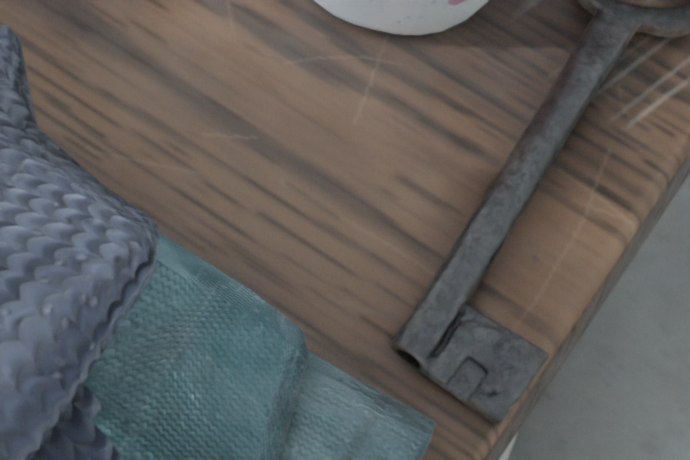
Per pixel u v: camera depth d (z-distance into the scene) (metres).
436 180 0.386
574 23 0.404
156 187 0.386
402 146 0.390
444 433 0.361
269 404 0.350
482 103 0.395
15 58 0.329
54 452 0.287
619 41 0.394
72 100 0.395
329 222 0.382
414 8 0.387
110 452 0.290
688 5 0.398
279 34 0.402
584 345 0.743
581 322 0.379
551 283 0.376
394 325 0.372
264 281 0.376
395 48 0.401
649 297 0.675
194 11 0.405
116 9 0.405
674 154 0.389
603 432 0.801
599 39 0.393
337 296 0.374
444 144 0.390
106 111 0.394
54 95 0.396
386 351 0.369
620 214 0.383
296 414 0.352
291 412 0.350
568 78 0.388
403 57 0.400
